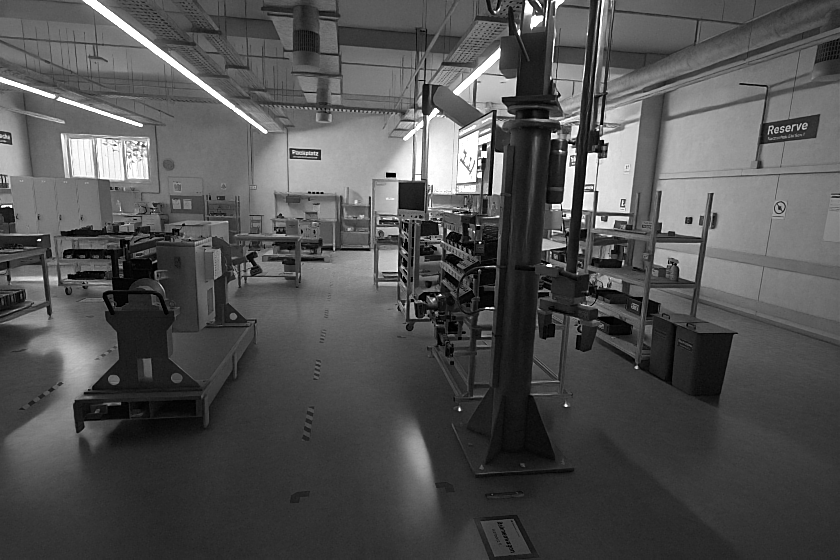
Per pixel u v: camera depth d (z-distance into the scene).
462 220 3.354
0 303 5.342
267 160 13.421
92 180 9.517
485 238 3.885
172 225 10.383
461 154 4.471
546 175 2.815
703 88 8.068
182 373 3.303
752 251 7.081
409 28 7.993
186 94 12.790
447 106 4.745
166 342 3.247
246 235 8.078
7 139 11.637
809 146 6.216
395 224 8.395
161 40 5.061
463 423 3.468
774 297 6.714
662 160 9.108
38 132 12.415
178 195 13.212
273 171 13.501
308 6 5.380
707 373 4.142
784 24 5.570
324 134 13.529
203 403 3.255
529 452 3.102
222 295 4.810
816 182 6.121
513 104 2.734
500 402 3.010
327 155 13.649
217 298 4.808
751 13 6.898
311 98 10.745
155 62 10.736
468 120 4.815
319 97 9.671
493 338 3.044
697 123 8.203
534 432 3.072
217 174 13.285
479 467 2.907
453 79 6.491
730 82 7.501
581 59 8.752
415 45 8.257
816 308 6.114
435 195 14.351
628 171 9.447
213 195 13.371
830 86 5.949
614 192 10.736
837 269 5.836
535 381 3.806
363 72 11.008
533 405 3.052
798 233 6.362
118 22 4.363
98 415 3.076
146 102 12.676
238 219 13.596
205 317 3.757
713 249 7.808
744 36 6.113
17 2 7.248
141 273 3.458
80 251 7.131
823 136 6.034
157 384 3.291
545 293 3.715
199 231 10.493
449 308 4.076
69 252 7.160
